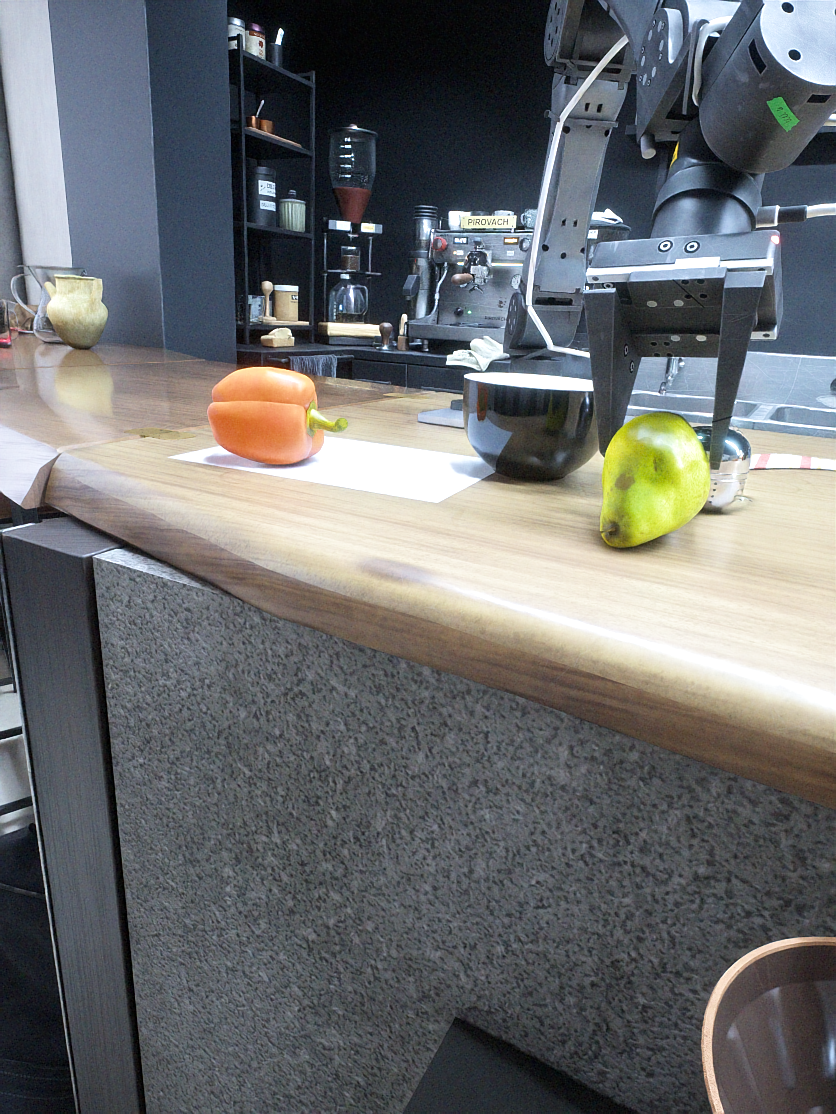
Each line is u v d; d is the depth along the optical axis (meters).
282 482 0.518
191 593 0.443
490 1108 0.374
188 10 1.658
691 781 0.316
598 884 0.353
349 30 2.699
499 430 0.533
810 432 1.774
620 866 0.344
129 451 0.593
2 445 0.650
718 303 0.395
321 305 3.062
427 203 2.722
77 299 1.548
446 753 0.378
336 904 0.451
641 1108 0.375
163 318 1.766
